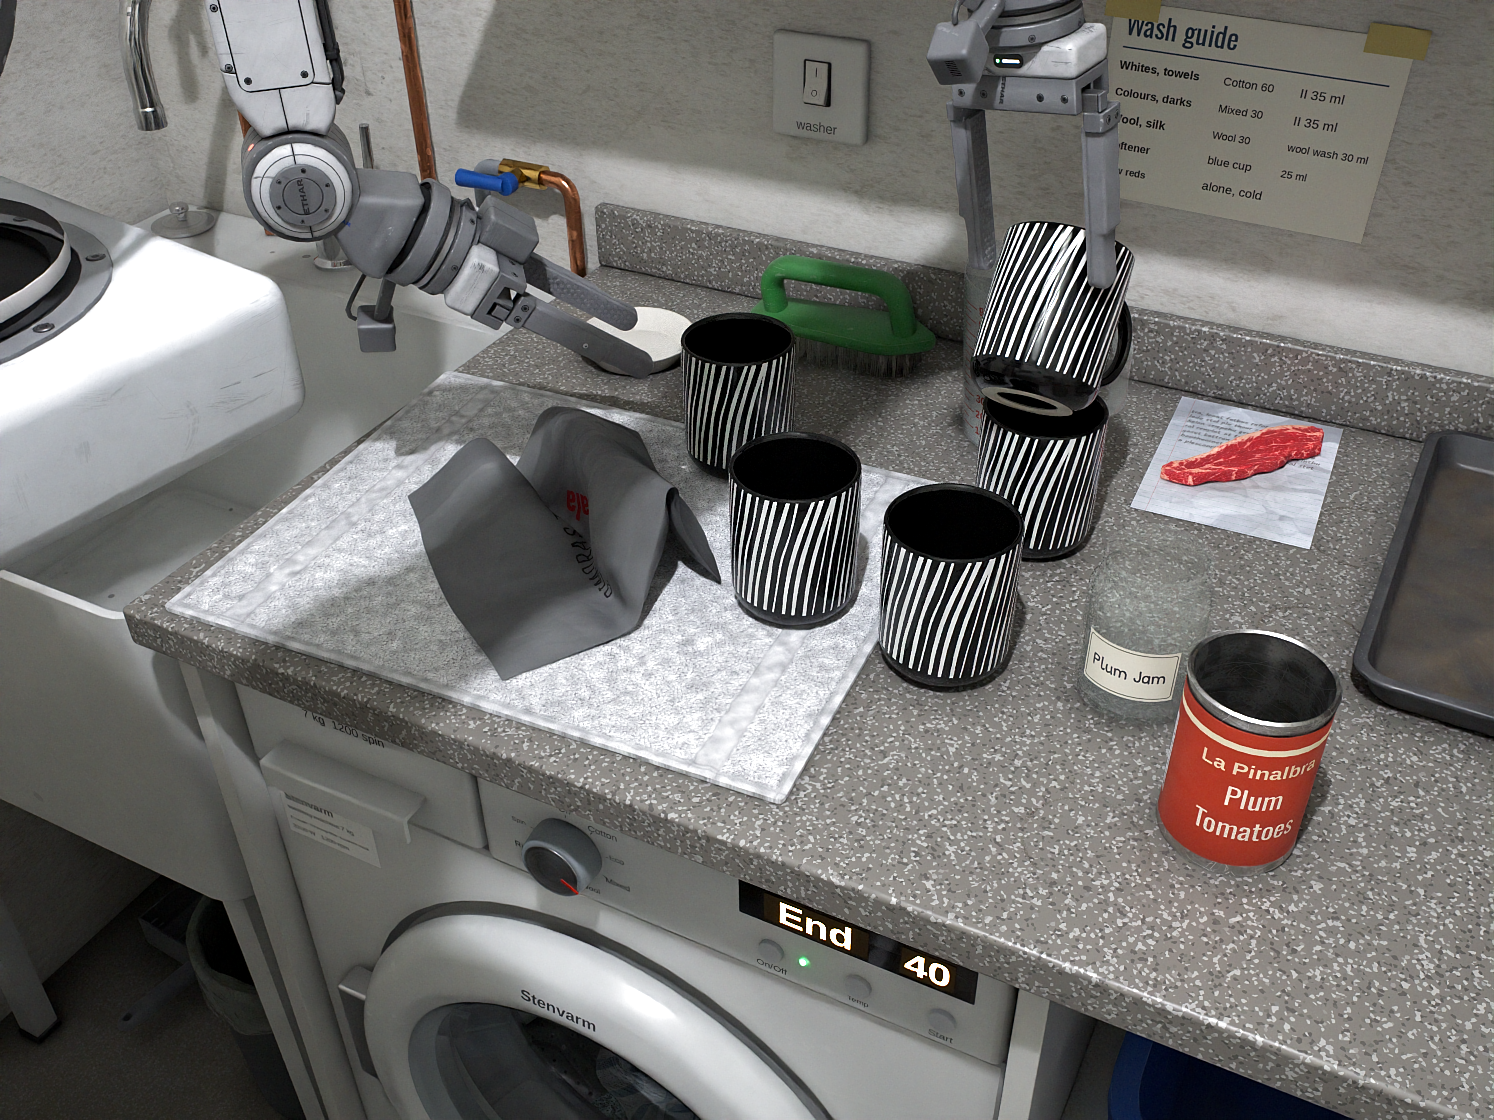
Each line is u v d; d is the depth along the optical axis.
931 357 1.224
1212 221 1.102
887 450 1.103
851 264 1.252
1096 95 0.779
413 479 1.071
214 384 0.422
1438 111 0.988
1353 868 0.758
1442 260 1.040
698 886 0.897
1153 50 1.052
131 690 1.062
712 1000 0.988
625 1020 0.963
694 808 0.799
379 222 0.869
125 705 1.082
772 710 0.858
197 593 0.960
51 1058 1.711
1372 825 0.783
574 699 0.869
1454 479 1.057
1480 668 0.884
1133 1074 0.908
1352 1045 0.671
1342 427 1.123
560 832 0.918
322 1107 1.422
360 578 0.971
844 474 0.910
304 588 0.963
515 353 1.239
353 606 0.946
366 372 1.463
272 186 0.829
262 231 1.560
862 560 0.980
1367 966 0.707
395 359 1.435
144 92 1.210
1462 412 1.074
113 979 1.803
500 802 0.951
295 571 0.979
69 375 0.386
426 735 0.864
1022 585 0.962
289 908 1.184
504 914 1.057
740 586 0.914
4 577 1.051
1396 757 0.825
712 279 1.330
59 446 0.388
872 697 0.872
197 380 0.417
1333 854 0.766
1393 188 1.029
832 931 0.856
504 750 0.839
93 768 1.184
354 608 0.944
